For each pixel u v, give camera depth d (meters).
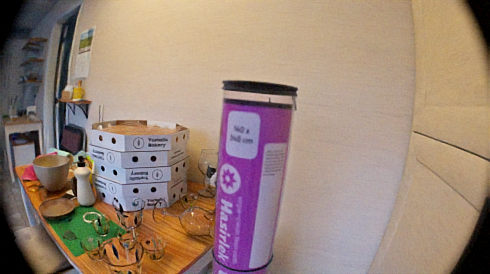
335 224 0.811
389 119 0.705
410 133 0.673
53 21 1.916
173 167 0.758
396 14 0.642
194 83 1.017
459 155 0.298
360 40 0.720
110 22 1.286
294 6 0.805
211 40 0.965
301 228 0.870
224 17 0.930
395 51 0.668
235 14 0.908
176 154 0.794
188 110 1.042
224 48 0.943
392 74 0.684
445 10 0.335
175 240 0.566
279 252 0.918
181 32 1.029
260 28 0.871
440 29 0.390
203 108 1.008
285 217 0.895
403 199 0.609
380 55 0.695
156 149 0.700
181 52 1.036
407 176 0.622
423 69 0.548
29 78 1.863
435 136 0.438
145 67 1.144
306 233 0.862
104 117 1.348
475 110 0.246
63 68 3.976
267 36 0.863
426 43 0.512
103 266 0.383
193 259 0.497
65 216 0.498
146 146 0.679
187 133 0.862
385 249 0.630
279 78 0.860
